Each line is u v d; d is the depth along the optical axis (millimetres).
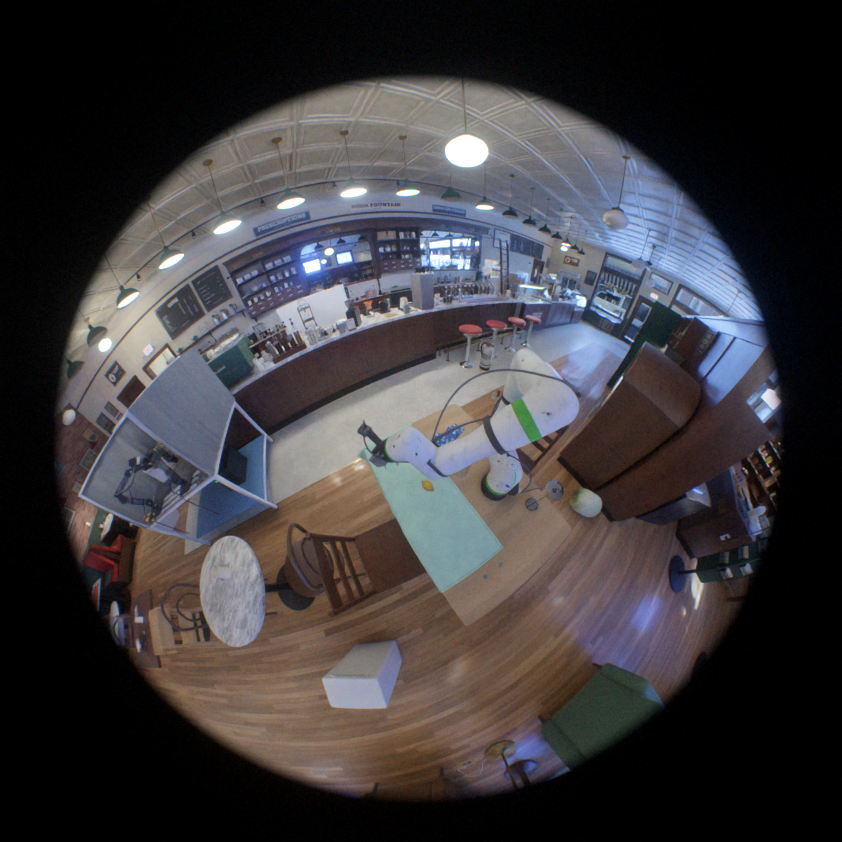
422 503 853
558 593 945
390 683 483
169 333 1393
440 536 752
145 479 649
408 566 903
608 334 4703
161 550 954
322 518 1523
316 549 643
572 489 1477
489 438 454
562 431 943
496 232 3489
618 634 505
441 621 970
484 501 832
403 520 807
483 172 1070
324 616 980
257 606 504
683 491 472
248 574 602
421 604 1065
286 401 2090
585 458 1342
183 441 655
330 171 826
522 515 765
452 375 2697
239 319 2435
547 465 1677
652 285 1712
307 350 1805
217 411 1112
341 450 1992
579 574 990
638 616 514
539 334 3823
